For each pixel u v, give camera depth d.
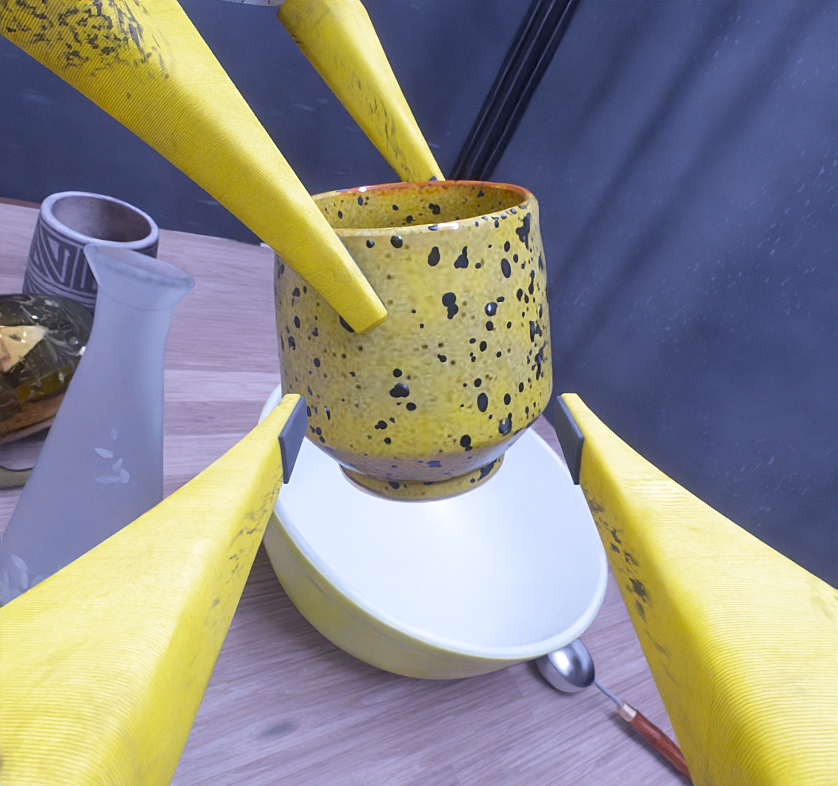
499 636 0.431
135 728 0.059
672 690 0.071
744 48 0.605
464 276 0.144
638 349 0.695
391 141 0.207
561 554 0.463
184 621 0.071
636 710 0.453
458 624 0.451
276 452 0.113
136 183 0.715
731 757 0.057
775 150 0.581
